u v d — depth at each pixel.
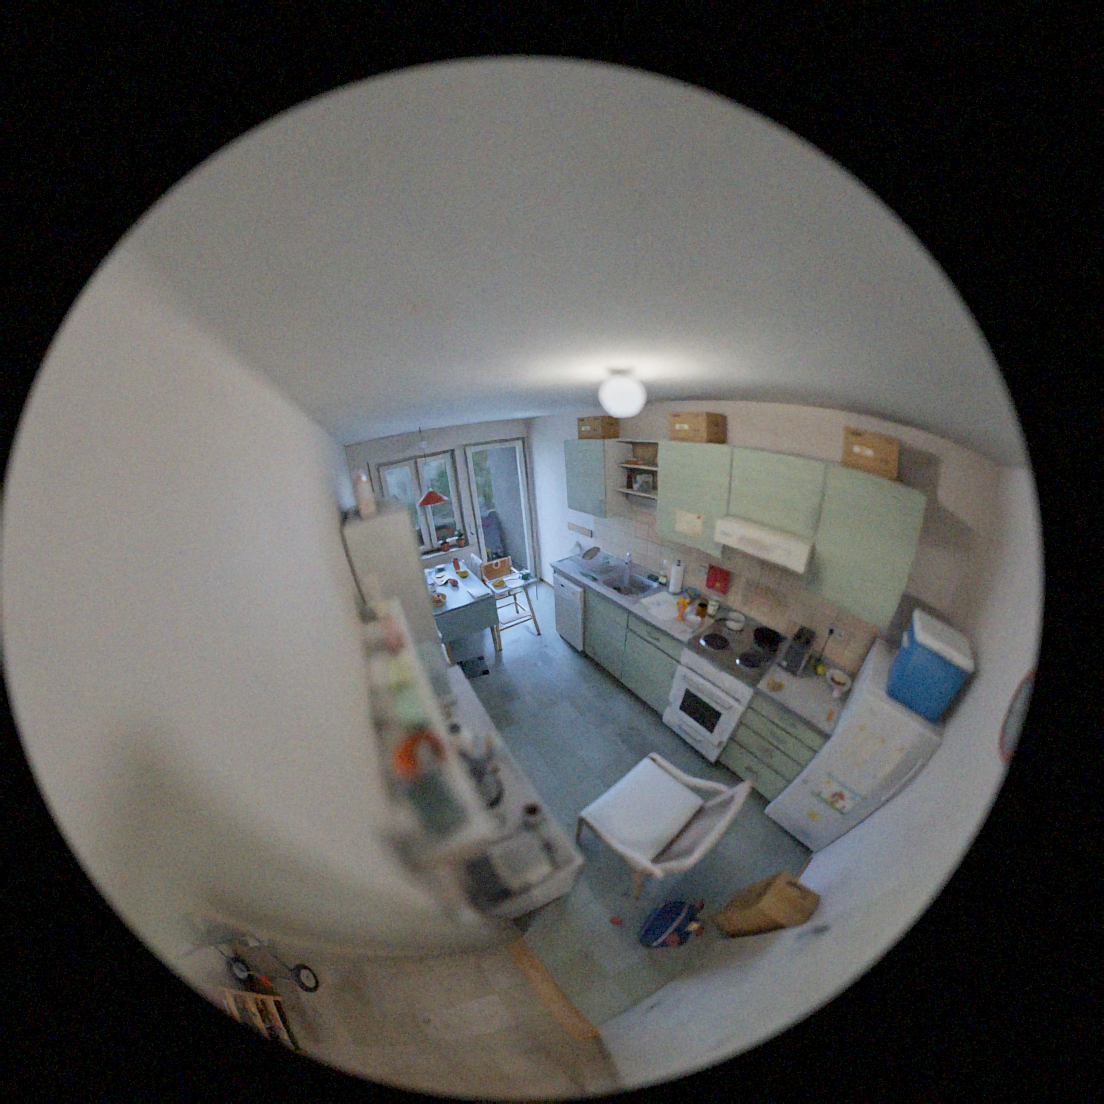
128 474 0.090
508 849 0.706
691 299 0.318
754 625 1.792
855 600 0.913
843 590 0.971
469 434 3.491
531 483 4.132
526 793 1.067
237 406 0.298
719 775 1.652
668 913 0.776
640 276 0.274
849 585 0.936
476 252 0.221
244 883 0.075
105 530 0.070
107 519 0.071
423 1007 0.430
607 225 0.168
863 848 0.388
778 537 1.168
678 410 1.872
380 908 0.203
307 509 0.733
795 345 0.372
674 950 0.669
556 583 3.045
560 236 0.196
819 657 1.350
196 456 0.195
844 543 0.925
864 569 0.846
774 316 0.284
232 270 0.098
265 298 0.173
